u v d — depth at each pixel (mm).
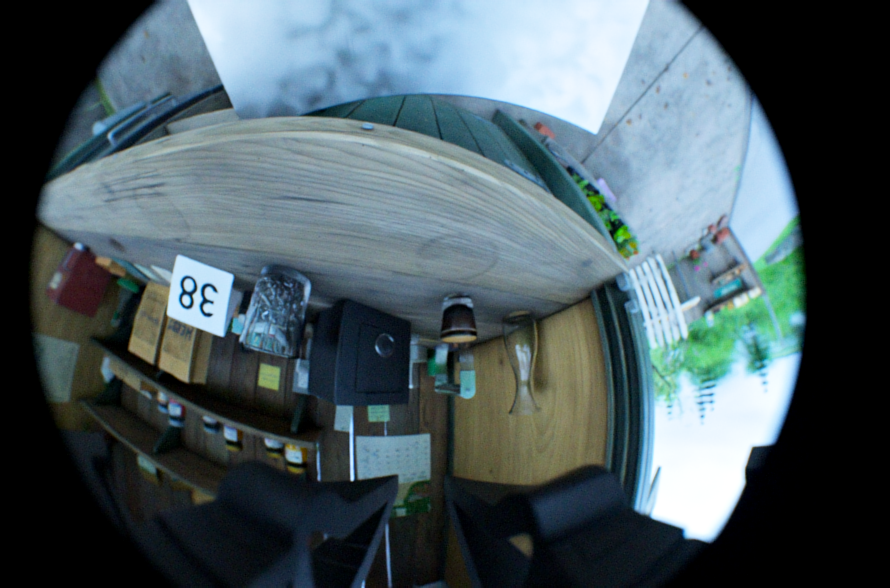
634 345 159
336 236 165
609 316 230
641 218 892
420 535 389
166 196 73
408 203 134
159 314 236
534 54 78
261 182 101
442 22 66
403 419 638
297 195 119
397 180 116
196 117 166
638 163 535
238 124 69
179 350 245
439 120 352
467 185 117
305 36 63
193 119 165
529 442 316
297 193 117
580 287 245
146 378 183
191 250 155
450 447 613
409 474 538
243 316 243
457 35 78
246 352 414
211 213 113
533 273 215
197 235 133
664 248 1091
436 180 115
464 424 579
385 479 54
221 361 481
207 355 327
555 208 133
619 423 151
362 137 89
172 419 210
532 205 126
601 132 504
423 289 261
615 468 116
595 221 266
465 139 330
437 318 371
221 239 148
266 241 163
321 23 54
